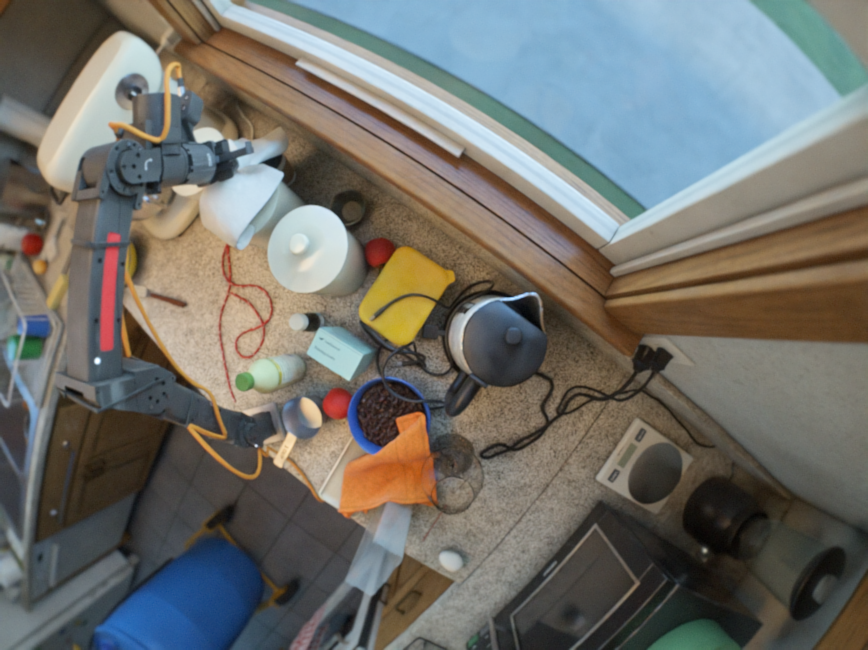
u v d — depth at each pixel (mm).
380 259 613
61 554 892
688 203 246
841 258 118
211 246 673
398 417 610
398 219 674
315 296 669
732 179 191
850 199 111
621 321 434
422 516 656
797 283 147
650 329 383
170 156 312
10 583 558
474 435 662
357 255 573
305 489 1558
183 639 811
